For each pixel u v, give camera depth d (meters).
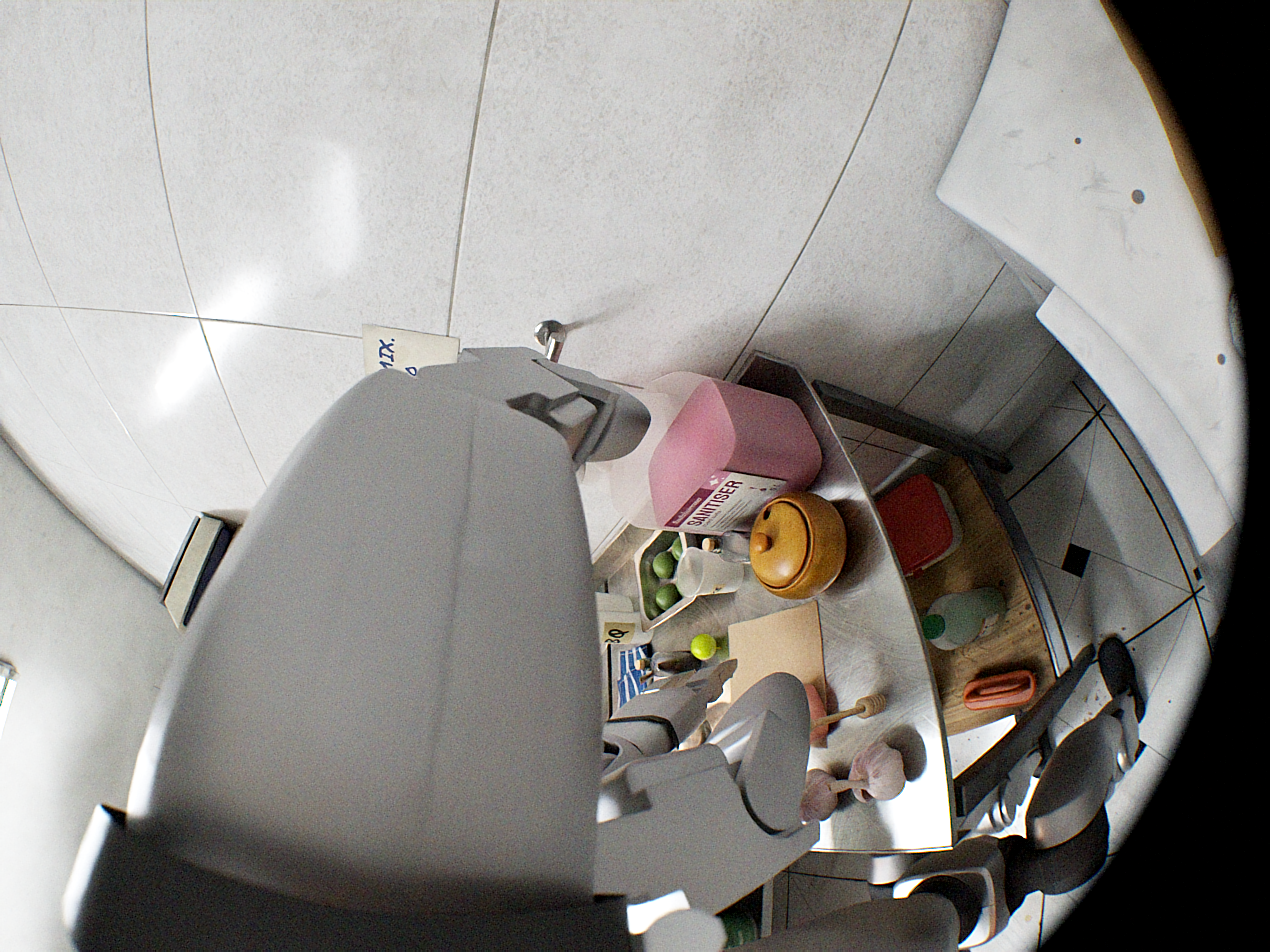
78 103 0.221
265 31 0.220
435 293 0.430
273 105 0.275
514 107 0.284
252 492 0.795
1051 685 0.178
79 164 0.277
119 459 0.775
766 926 0.402
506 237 0.378
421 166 0.327
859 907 0.110
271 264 0.406
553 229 0.367
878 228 0.298
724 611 0.492
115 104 0.237
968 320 0.337
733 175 0.301
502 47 0.244
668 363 0.475
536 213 0.357
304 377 0.535
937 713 0.157
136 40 0.192
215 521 0.907
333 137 0.304
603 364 0.486
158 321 0.465
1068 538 0.307
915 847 0.105
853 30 0.165
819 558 0.297
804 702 0.066
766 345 0.436
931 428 0.455
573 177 0.327
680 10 0.201
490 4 0.216
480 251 0.391
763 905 0.445
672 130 0.282
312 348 0.496
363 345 0.488
